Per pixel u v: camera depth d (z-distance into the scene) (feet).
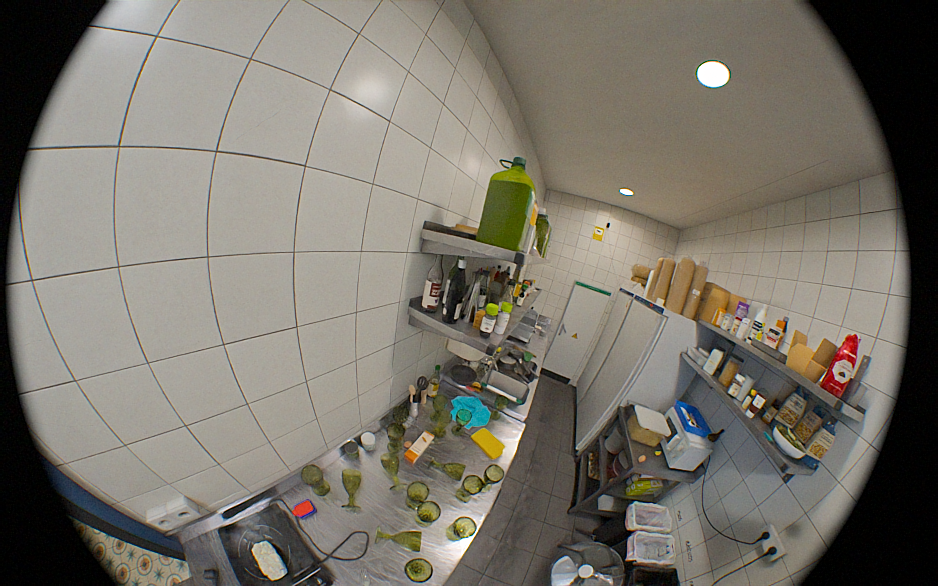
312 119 0.887
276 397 1.233
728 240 2.580
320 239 1.357
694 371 2.943
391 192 1.805
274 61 0.419
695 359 2.616
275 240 1.035
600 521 2.411
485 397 4.083
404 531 1.302
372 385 2.474
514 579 1.319
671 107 1.379
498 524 2.811
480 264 4.431
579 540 2.025
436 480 2.169
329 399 1.833
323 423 1.794
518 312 3.510
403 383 3.193
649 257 6.832
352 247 1.656
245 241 0.840
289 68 0.530
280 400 1.272
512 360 5.434
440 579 0.737
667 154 2.538
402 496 1.797
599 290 8.182
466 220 3.267
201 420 0.542
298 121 0.814
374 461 2.216
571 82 2.163
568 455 5.052
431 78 1.491
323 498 1.360
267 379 1.148
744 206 1.653
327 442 1.884
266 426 1.120
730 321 1.776
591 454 4.285
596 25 0.816
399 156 1.697
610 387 5.029
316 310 1.503
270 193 0.888
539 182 7.250
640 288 6.440
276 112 0.656
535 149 5.429
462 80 1.844
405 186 1.926
